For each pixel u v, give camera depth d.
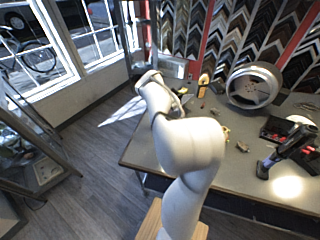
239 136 0.871
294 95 1.154
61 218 1.298
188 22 2.129
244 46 1.909
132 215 1.300
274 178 0.685
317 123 0.931
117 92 2.749
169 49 2.578
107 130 2.052
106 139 1.935
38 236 1.210
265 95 0.916
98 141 1.915
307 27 1.518
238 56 2.045
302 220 1.037
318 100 1.100
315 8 1.411
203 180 0.244
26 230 1.241
